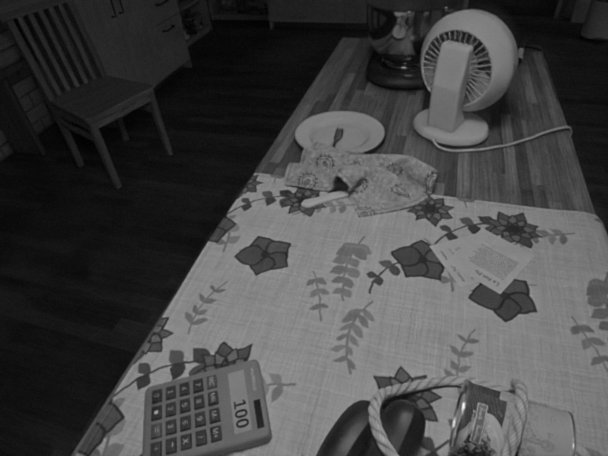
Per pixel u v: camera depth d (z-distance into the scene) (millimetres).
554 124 942
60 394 1534
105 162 2372
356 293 624
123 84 2490
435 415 483
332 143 935
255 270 673
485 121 972
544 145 882
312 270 664
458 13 806
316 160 857
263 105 3180
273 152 933
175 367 553
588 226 688
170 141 2874
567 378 503
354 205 769
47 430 1435
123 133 2882
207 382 513
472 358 533
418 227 720
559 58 3484
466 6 4456
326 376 530
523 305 587
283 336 578
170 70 3572
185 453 456
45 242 2181
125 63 3041
